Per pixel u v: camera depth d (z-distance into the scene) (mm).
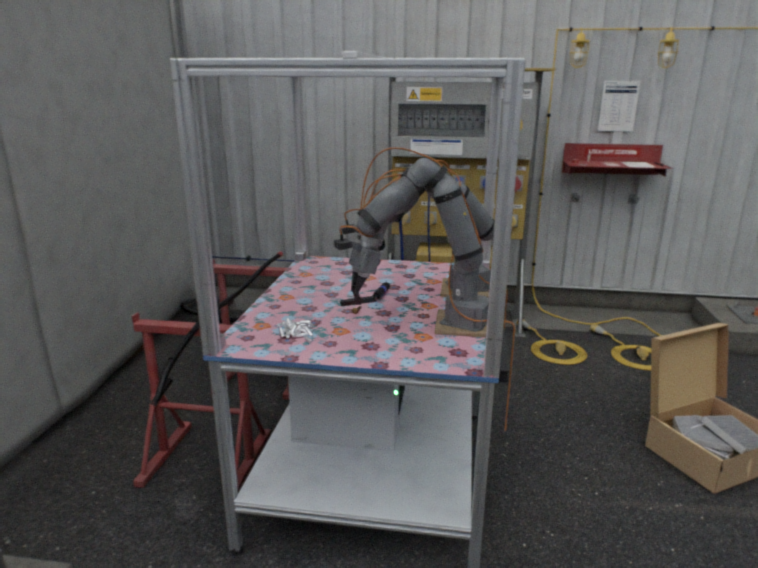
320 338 1785
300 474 1982
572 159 3628
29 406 2390
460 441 2165
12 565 1805
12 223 2248
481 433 1632
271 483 1937
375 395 2035
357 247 1777
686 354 2505
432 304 2057
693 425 2448
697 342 2522
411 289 2202
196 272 1587
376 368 1603
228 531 1905
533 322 3795
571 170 3741
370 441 2104
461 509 1824
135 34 3000
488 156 2303
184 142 1467
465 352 1698
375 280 2298
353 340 1773
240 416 2262
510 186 1379
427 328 1860
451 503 1849
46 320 2473
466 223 1637
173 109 3413
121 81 2902
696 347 2524
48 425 2510
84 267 2694
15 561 1819
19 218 2283
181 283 3586
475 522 1740
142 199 3141
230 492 1847
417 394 2485
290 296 2127
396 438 2182
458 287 1811
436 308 2021
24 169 2295
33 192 2350
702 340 2533
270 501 1855
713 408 2632
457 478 1965
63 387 2591
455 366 1615
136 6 2995
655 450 2473
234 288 4384
